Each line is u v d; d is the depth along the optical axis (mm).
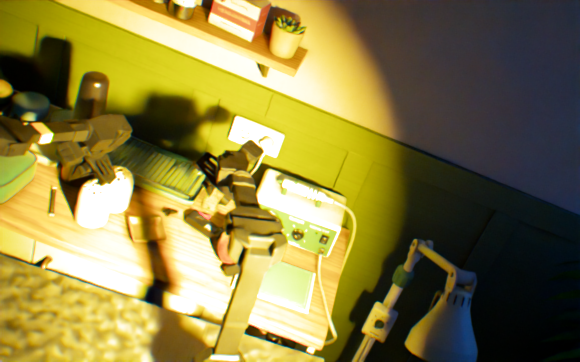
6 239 1504
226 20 1619
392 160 1845
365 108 1793
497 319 2077
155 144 1915
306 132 1834
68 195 1594
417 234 1961
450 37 1678
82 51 1804
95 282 1534
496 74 1710
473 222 1922
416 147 1830
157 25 1746
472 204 1894
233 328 1140
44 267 1497
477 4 1632
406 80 1744
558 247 1930
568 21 1627
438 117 1782
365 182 1899
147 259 1520
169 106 1854
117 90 1848
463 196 1874
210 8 1710
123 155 1752
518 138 1785
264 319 1505
